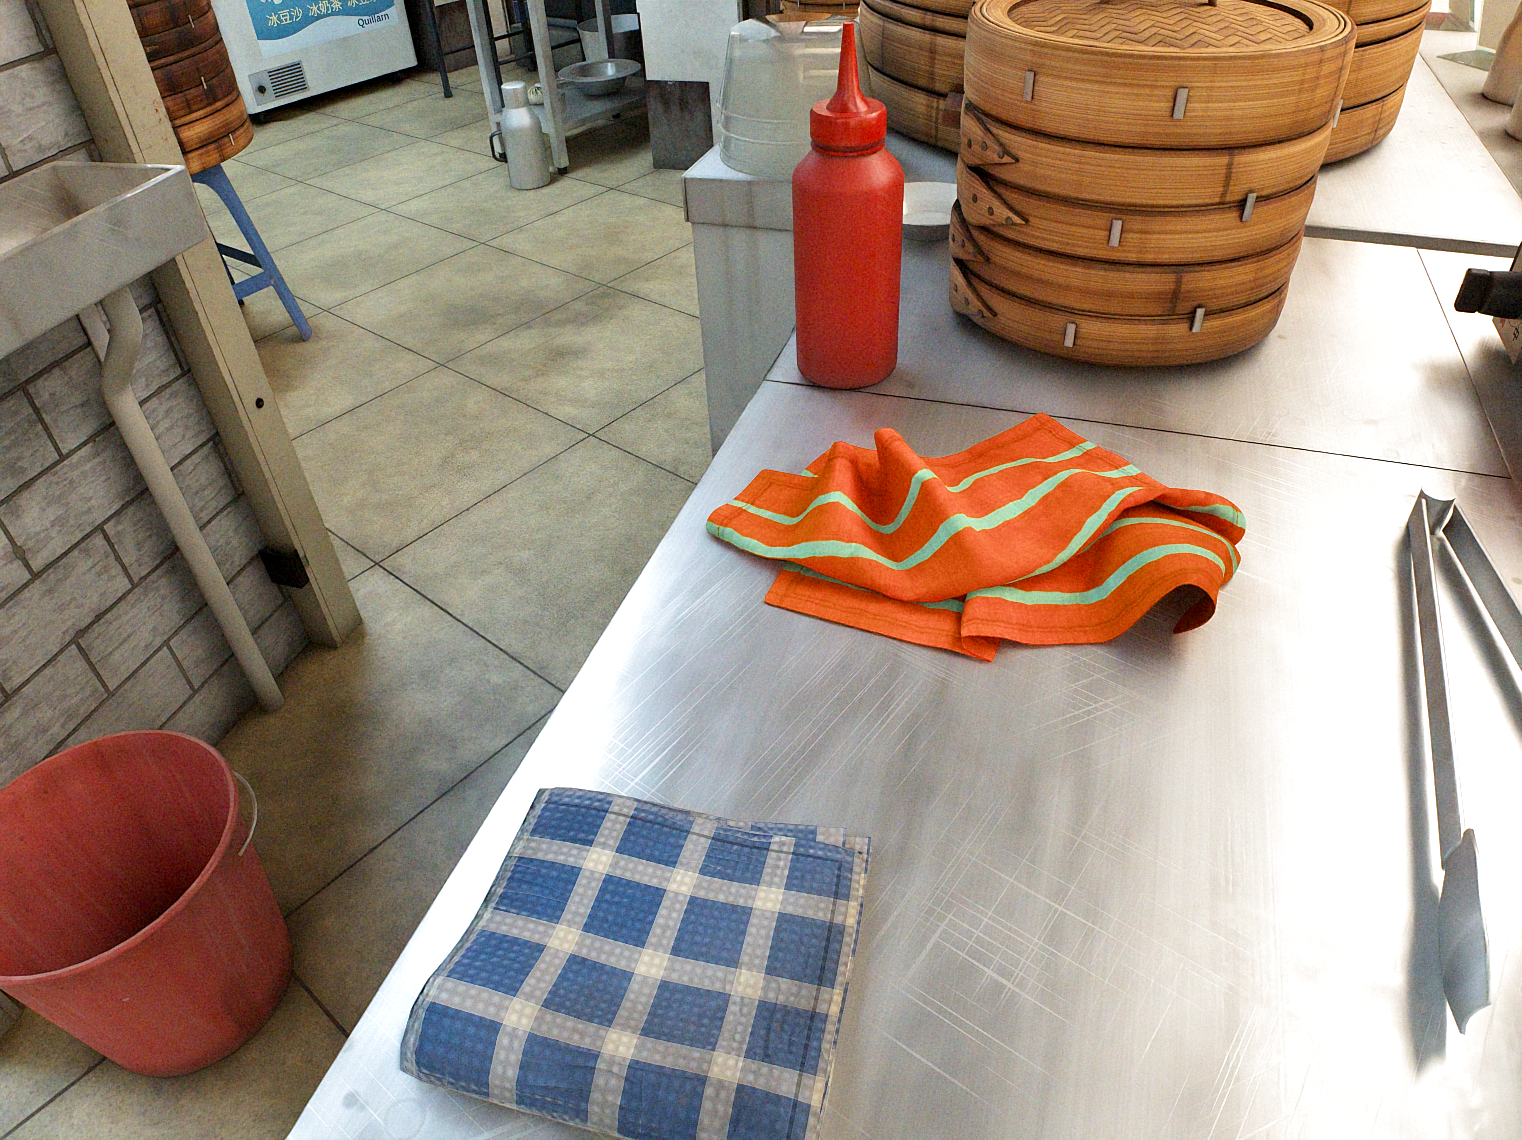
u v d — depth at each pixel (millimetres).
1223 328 567
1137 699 400
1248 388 574
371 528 1817
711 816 364
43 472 1112
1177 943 320
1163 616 435
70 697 1192
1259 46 481
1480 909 289
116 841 1135
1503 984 301
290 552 1461
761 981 310
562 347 2310
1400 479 502
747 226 902
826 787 376
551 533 1777
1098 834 353
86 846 1112
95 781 1092
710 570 475
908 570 458
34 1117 1036
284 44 3819
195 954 966
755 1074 281
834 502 470
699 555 484
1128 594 426
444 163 3392
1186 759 376
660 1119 274
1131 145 505
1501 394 558
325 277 2704
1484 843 340
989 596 437
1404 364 587
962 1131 281
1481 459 511
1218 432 541
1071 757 380
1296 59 477
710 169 902
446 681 1512
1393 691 395
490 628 1597
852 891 333
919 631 434
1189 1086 286
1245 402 563
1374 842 344
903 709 403
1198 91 481
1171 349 570
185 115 1954
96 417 1165
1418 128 917
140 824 1141
